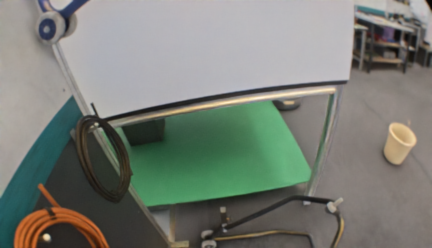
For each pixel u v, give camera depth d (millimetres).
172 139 1646
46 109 413
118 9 491
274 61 604
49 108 424
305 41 549
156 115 763
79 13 482
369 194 1099
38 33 353
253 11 502
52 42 377
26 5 306
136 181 1381
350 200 1126
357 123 1643
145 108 726
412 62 2299
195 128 1692
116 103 703
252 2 483
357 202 1095
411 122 1423
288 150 1305
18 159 311
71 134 500
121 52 583
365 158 1329
